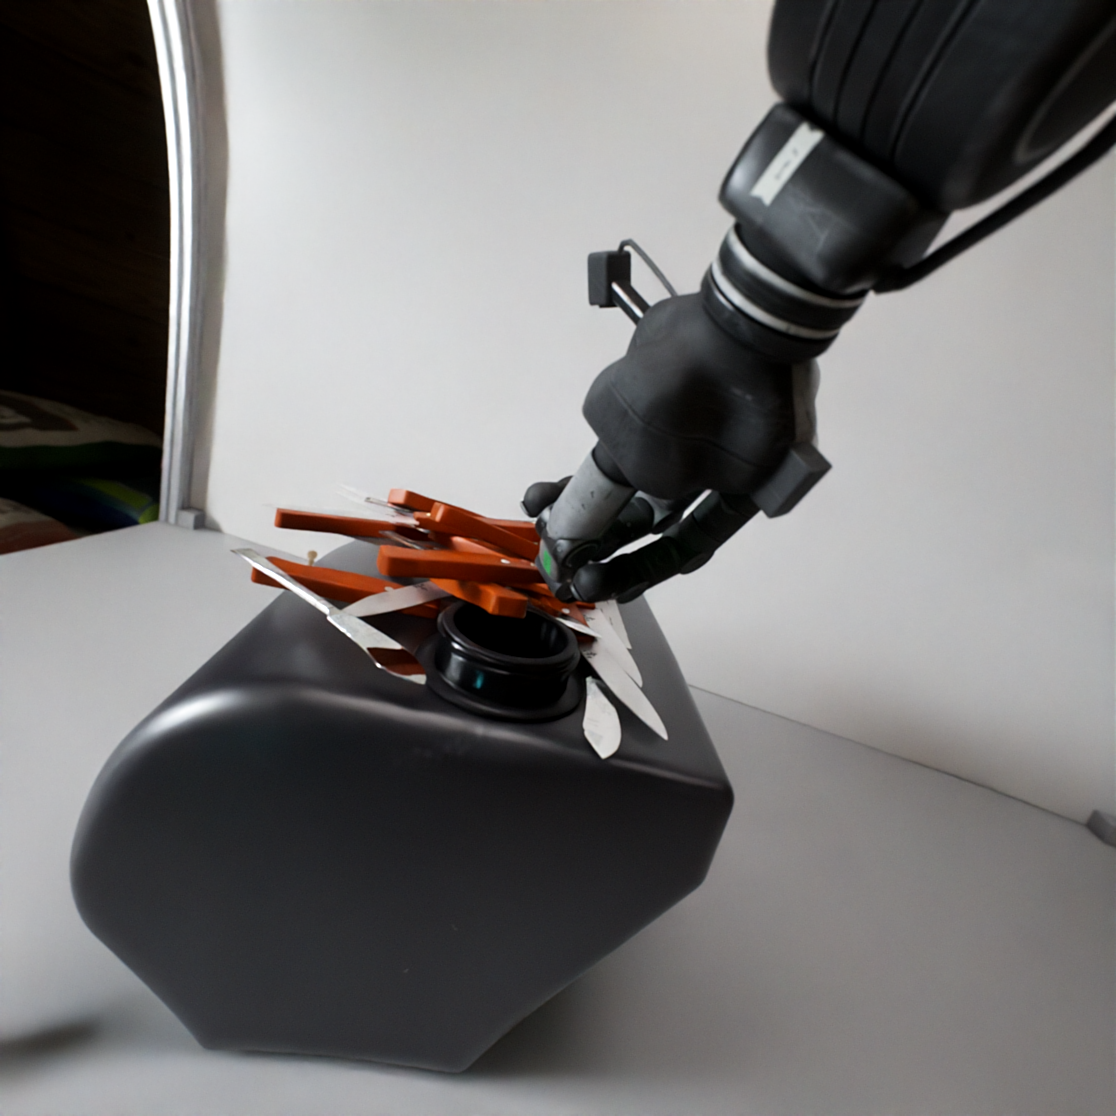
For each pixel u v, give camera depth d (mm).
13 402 1609
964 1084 499
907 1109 467
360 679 342
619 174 808
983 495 807
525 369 891
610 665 413
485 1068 402
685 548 353
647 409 261
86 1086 373
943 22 175
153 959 359
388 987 369
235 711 320
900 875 669
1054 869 767
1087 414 769
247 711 320
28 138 1979
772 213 223
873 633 876
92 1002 400
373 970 365
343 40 844
